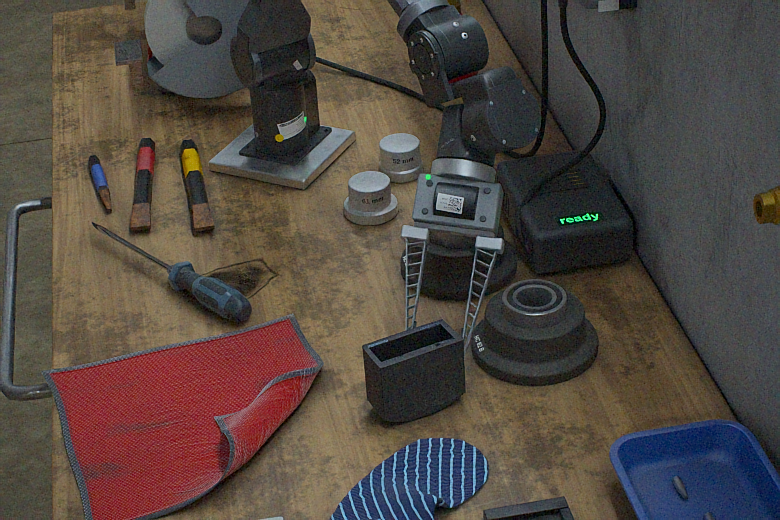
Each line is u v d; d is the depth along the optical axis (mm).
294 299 1601
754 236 1304
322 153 1837
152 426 1434
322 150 1843
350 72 2037
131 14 2258
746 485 1296
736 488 1296
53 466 1395
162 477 1371
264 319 1574
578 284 1595
